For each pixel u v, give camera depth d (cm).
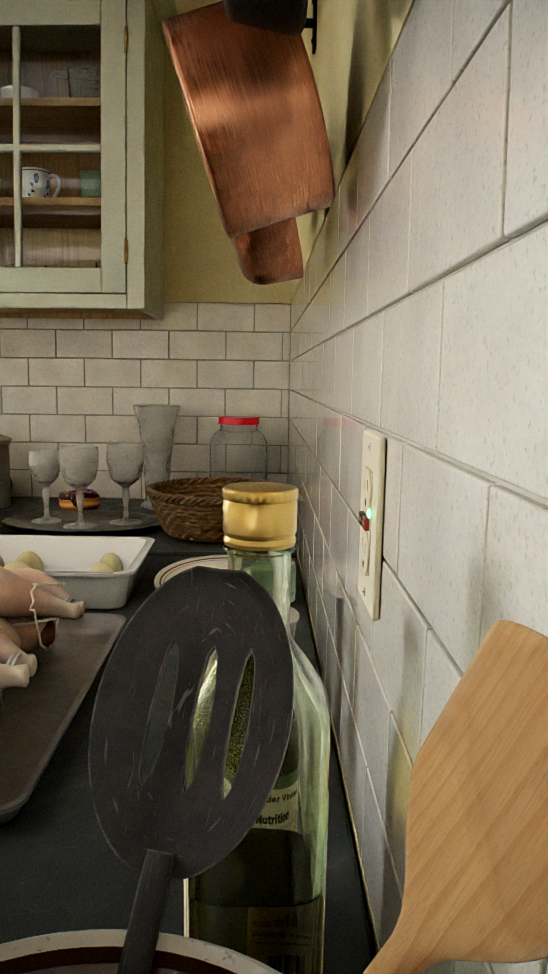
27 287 164.7
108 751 23.8
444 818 16.6
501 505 23.0
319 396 96.0
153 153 173.6
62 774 62.3
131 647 25.1
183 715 24.6
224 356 199.3
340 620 67.7
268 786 22.0
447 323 30.1
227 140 55.0
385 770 42.8
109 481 203.9
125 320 197.5
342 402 68.9
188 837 22.4
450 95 29.6
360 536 51.6
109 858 51.4
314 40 109.3
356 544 57.6
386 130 45.3
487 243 24.7
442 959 15.2
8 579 78.4
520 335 21.5
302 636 97.5
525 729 15.6
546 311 19.5
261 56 53.4
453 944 15.0
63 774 62.3
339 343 72.3
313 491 104.6
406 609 37.7
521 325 21.4
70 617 82.9
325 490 85.7
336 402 74.4
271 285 196.6
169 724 24.5
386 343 44.9
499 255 23.5
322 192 60.5
